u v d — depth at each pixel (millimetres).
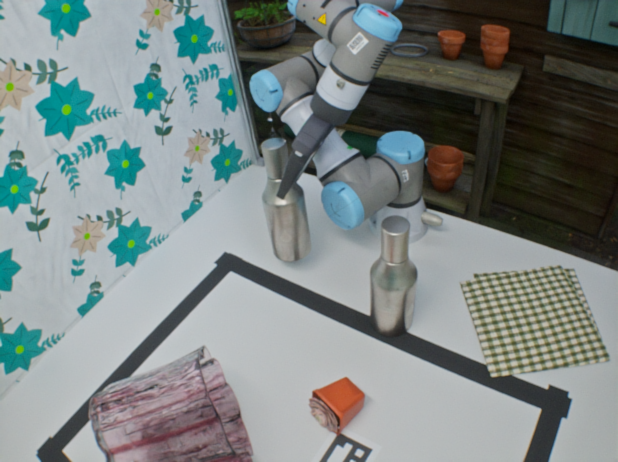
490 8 1412
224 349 719
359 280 795
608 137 1425
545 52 1386
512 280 733
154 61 767
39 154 628
